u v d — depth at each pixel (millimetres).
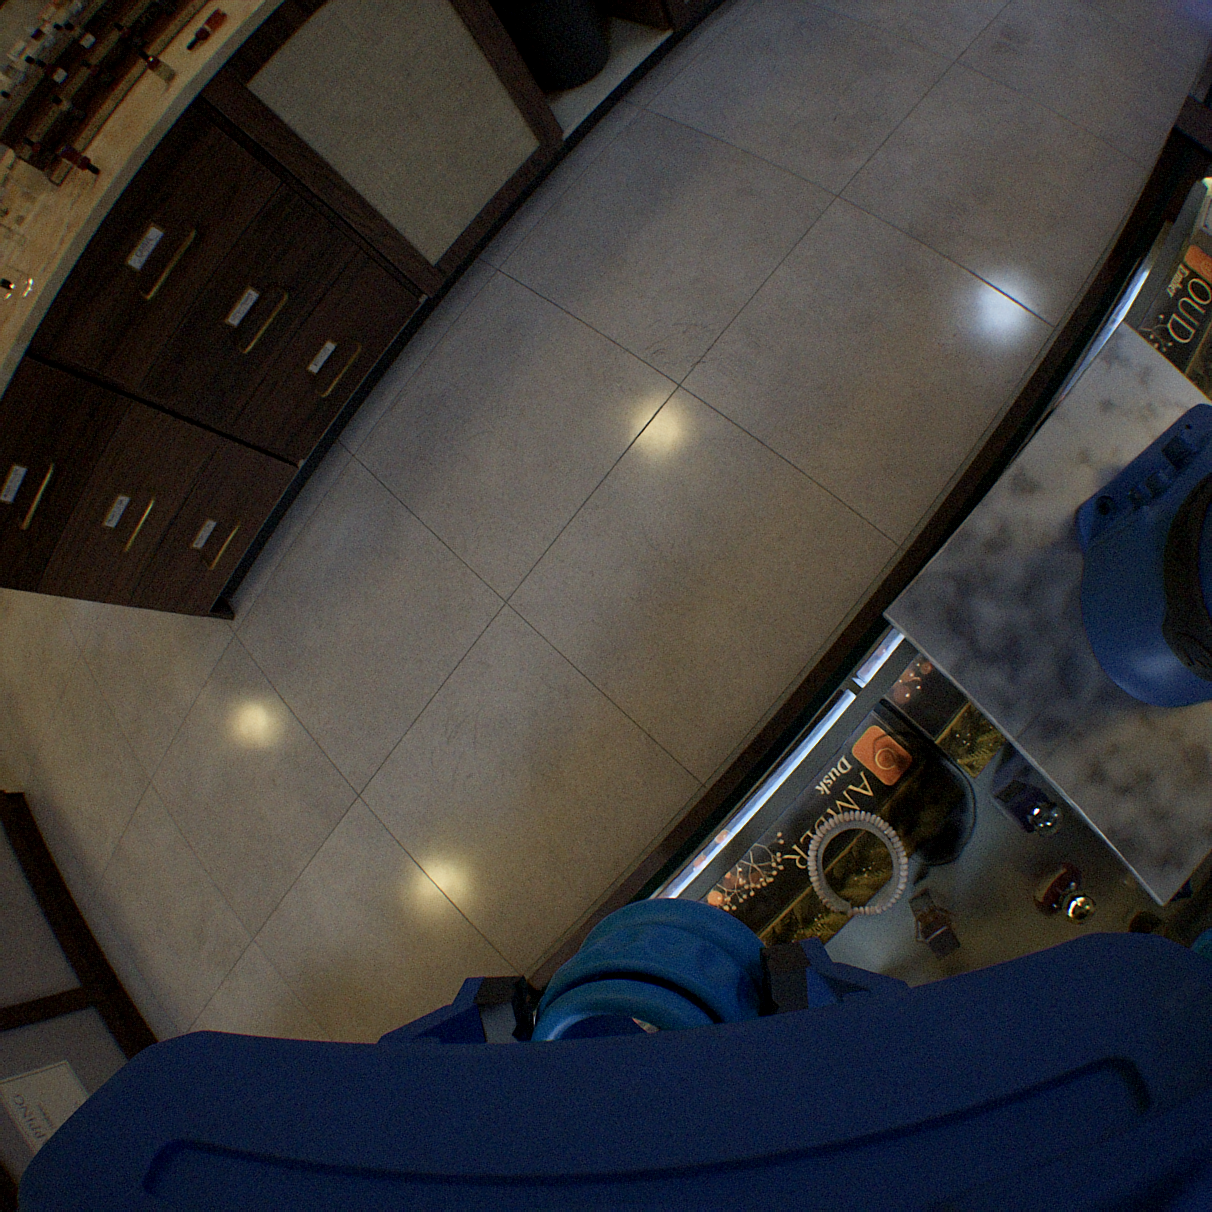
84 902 1924
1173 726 368
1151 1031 68
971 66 1297
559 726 1440
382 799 1558
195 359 1182
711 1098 86
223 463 1405
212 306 1136
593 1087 93
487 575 1536
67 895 1938
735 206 1454
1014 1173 56
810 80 1431
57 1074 1349
